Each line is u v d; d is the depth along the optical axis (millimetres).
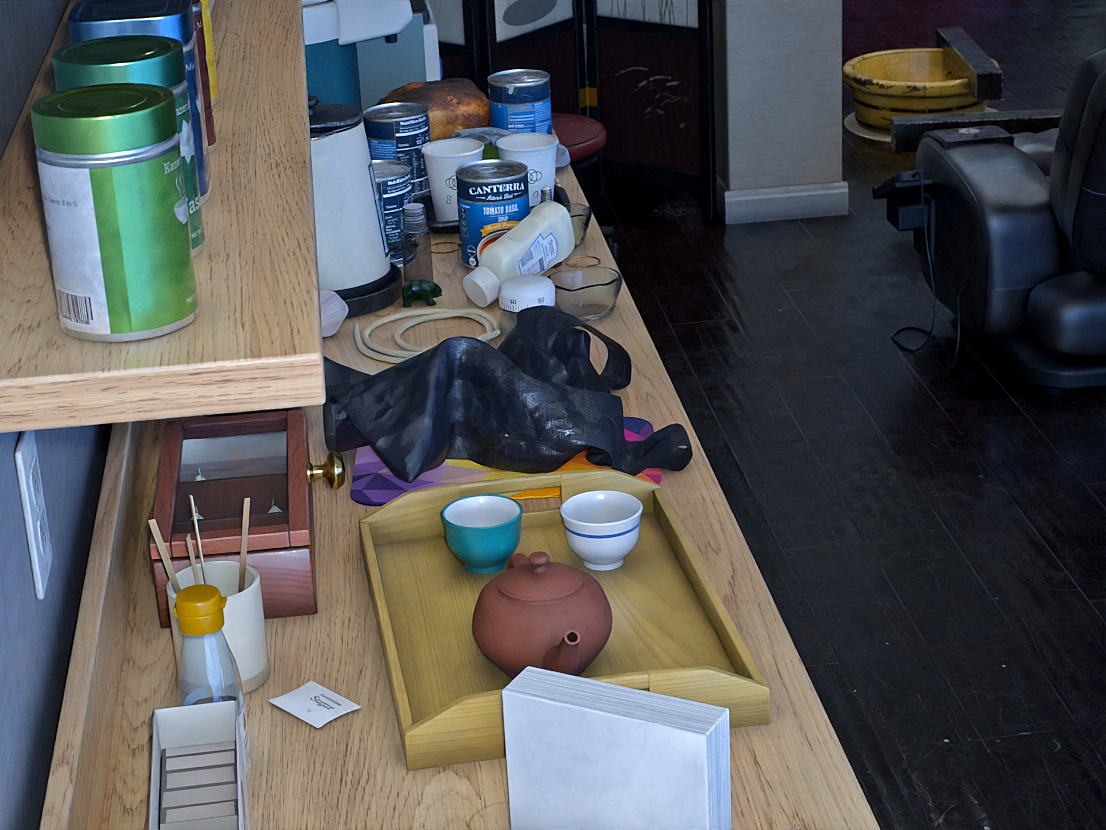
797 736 1607
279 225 1380
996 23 7773
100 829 1537
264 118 1633
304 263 1306
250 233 1367
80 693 1534
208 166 1452
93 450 1970
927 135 4891
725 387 4685
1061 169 4423
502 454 2060
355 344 2424
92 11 1407
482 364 2050
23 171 1528
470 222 2626
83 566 1828
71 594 1739
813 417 4507
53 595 1639
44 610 1587
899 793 3183
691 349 4907
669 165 5843
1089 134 4242
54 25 1961
